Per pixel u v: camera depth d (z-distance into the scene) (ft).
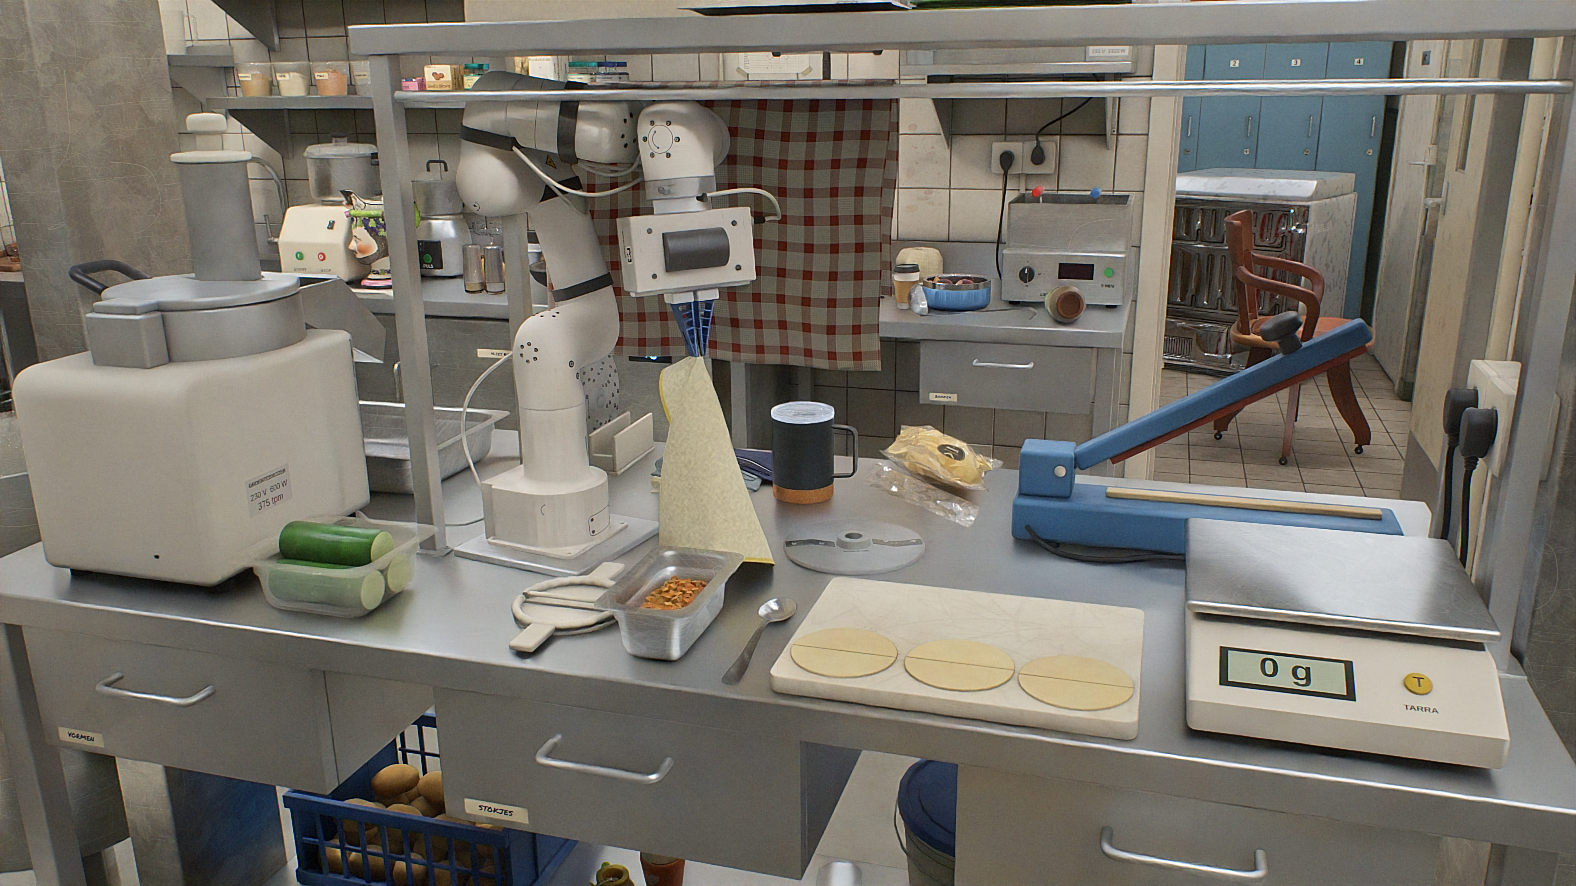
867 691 3.732
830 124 4.861
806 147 4.919
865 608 4.285
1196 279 19.966
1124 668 3.831
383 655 4.187
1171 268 20.185
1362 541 4.143
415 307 4.717
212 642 4.403
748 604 4.473
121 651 4.588
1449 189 12.899
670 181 4.315
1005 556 4.889
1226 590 3.765
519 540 4.917
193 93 13.039
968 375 9.563
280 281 4.938
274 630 4.311
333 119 13.159
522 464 5.198
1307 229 18.567
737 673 3.938
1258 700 3.456
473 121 4.556
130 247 5.543
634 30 4.110
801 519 5.325
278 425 4.785
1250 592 3.749
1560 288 3.544
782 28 3.964
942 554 4.917
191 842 6.183
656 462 5.791
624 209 5.232
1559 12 3.339
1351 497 5.515
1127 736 3.527
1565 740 3.996
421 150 12.954
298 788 4.517
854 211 4.941
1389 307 20.297
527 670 4.026
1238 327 15.759
